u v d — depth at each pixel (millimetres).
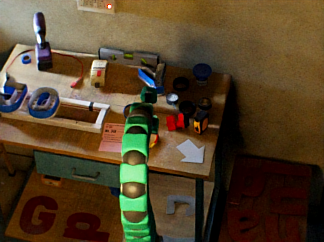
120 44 3478
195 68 3333
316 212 3780
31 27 3545
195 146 3072
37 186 3766
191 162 3010
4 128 3172
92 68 3379
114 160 3032
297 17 3168
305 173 3483
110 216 3619
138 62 3443
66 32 3513
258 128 3569
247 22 3244
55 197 3712
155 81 3367
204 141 3095
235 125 3592
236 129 3605
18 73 3436
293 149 3591
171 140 3102
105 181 3154
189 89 3332
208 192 3719
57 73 3430
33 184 3776
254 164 3550
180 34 3365
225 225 3288
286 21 3193
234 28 3278
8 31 3593
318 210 3769
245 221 3301
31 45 3609
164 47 3428
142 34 3415
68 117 3214
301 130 3513
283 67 3333
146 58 3419
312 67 3295
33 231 3541
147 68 3386
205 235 3541
